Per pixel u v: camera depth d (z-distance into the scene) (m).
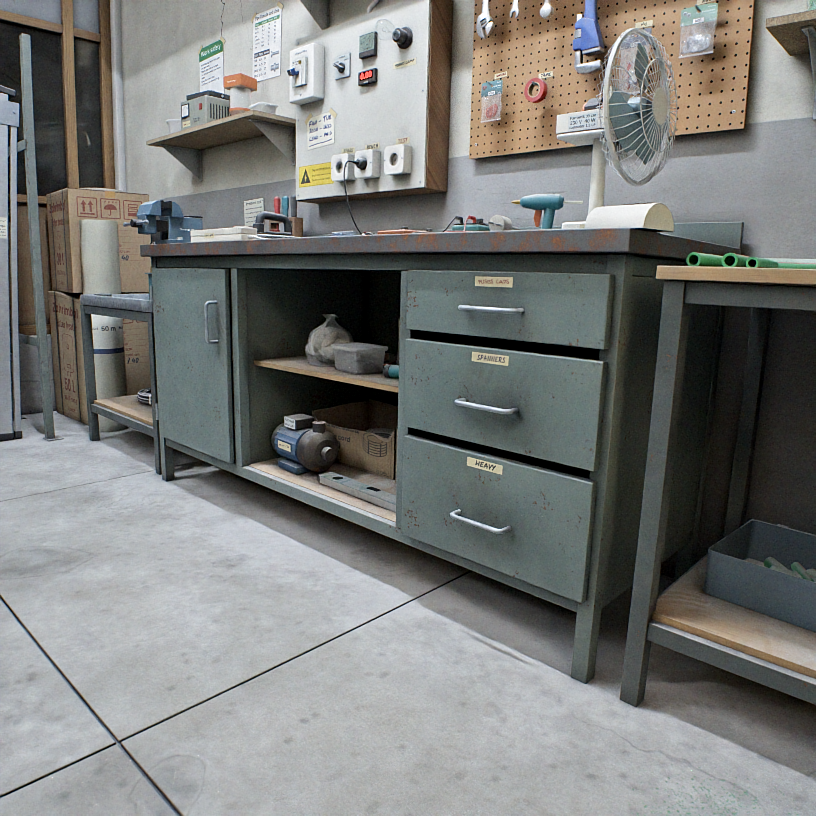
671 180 1.580
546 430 1.214
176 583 1.608
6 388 2.842
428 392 1.405
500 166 1.914
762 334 1.426
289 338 2.078
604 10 1.609
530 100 1.729
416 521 1.482
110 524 1.966
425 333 1.494
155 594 1.548
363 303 2.289
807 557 1.296
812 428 1.437
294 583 1.632
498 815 0.926
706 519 1.630
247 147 2.768
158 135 3.290
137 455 2.715
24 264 3.363
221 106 2.649
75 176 3.452
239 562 1.740
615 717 1.149
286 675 1.251
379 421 2.297
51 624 1.392
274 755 1.034
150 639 1.354
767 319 1.417
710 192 1.521
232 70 2.776
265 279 1.977
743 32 1.399
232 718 1.119
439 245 1.316
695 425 1.484
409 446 1.466
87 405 2.897
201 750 1.038
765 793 0.966
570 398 1.170
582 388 1.151
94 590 1.553
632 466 1.249
